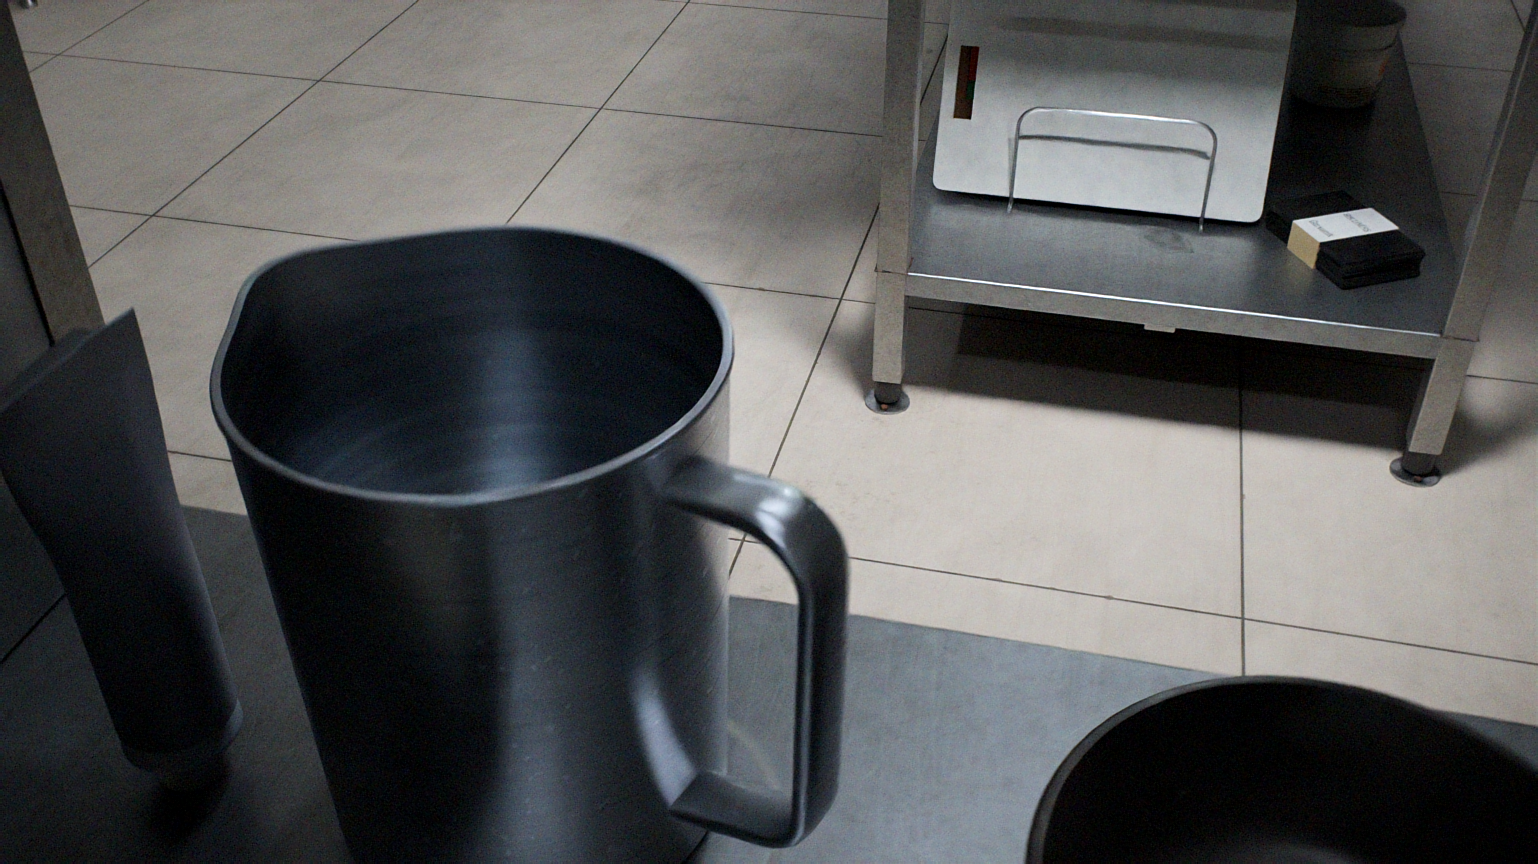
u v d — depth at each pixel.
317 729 0.401
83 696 0.491
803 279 2.402
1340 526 1.895
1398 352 1.872
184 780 0.455
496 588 0.340
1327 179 2.192
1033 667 0.500
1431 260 1.997
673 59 3.145
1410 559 1.843
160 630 0.415
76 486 0.388
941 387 2.151
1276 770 0.428
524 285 0.433
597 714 0.374
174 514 0.419
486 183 2.683
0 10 0.498
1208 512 1.919
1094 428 2.068
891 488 1.962
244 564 0.544
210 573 0.540
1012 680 0.495
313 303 0.416
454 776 0.377
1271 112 2.017
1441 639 1.729
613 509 0.341
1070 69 2.061
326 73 3.093
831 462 2.008
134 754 0.444
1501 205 1.736
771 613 0.522
